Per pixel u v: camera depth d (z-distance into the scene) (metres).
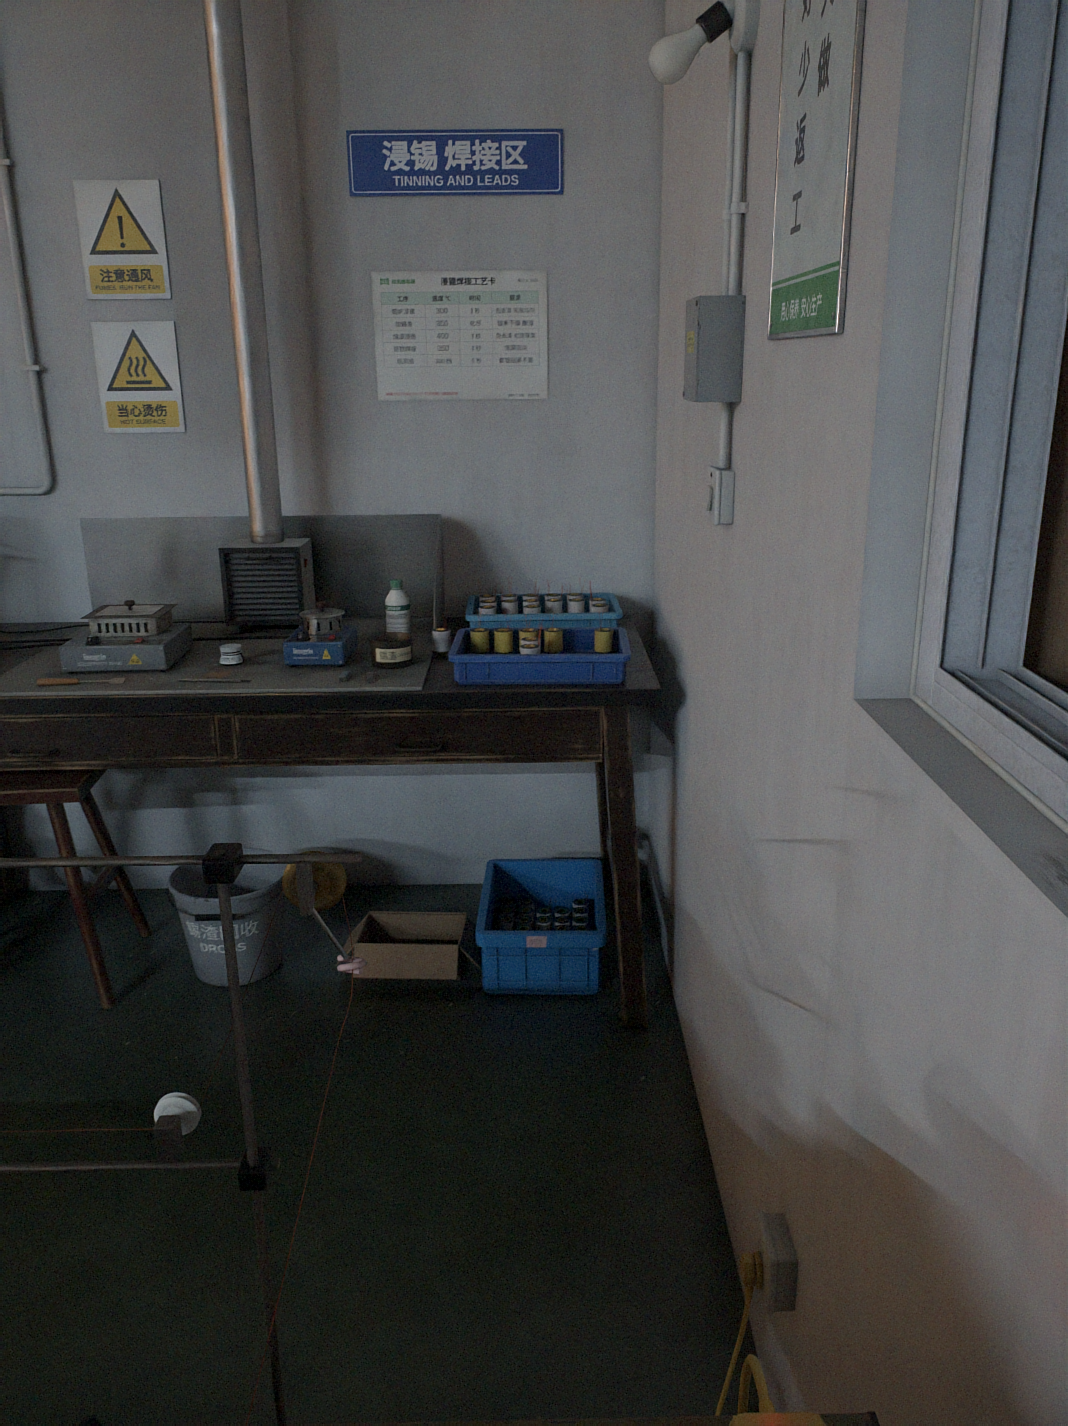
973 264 0.926
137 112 2.488
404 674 2.269
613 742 2.244
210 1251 1.810
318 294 2.610
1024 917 0.713
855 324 1.062
